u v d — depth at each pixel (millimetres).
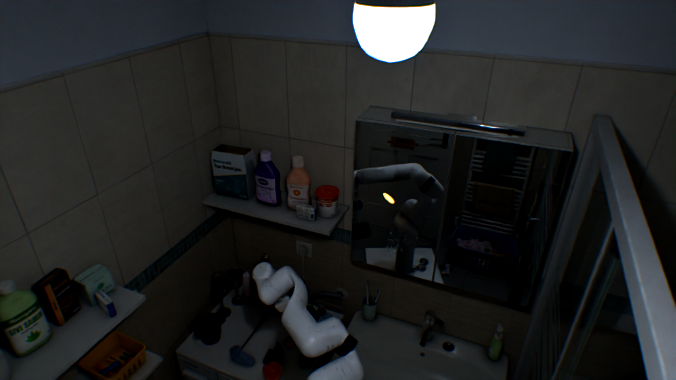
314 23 1603
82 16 1286
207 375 1900
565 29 1291
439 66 1483
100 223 1490
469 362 1863
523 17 1322
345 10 1535
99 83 1377
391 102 1611
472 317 1901
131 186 1586
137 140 1569
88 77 1337
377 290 1991
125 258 1627
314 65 1671
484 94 1463
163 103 1650
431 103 1551
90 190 1426
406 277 1952
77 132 1340
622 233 814
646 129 1314
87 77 1334
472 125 1311
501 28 1360
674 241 1423
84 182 1399
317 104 1742
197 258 2045
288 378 1802
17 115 1163
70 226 1383
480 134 1390
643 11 1195
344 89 1665
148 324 1818
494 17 1354
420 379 1945
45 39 1199
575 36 1288
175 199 1821
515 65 1384
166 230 1810
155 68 1579
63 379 1472
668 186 1357
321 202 1784
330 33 1596
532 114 1429
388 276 1992
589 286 1006
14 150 1174
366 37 314
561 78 1347
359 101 1662
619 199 894
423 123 1377
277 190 1867
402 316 2067
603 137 1183
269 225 2158
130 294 1448
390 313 2091
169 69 1643
